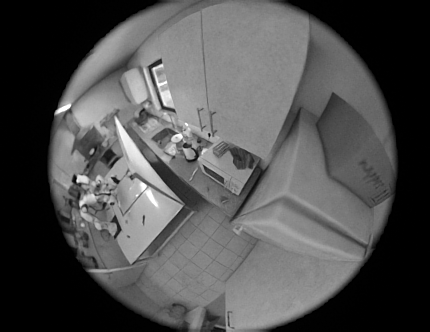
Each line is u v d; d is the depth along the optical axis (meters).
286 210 0.152
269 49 0.150
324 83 0.245
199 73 0.345
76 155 0.743
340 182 0.158
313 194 0.159
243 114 0.404
